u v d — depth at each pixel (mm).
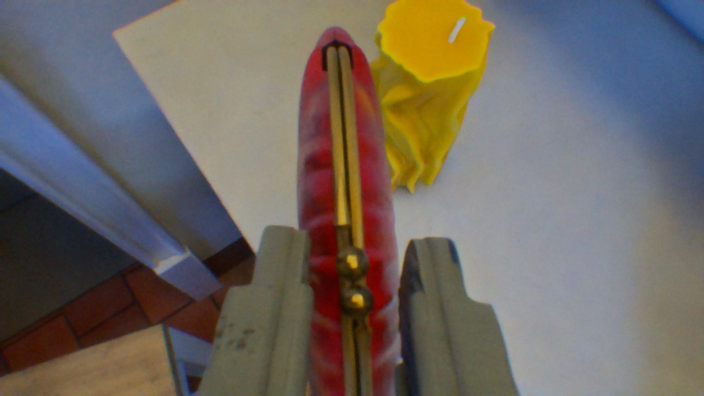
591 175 409
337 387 127
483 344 93
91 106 546
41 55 460
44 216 1290
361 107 140
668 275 382
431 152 350
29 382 398
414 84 265
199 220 929
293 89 428
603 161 414
